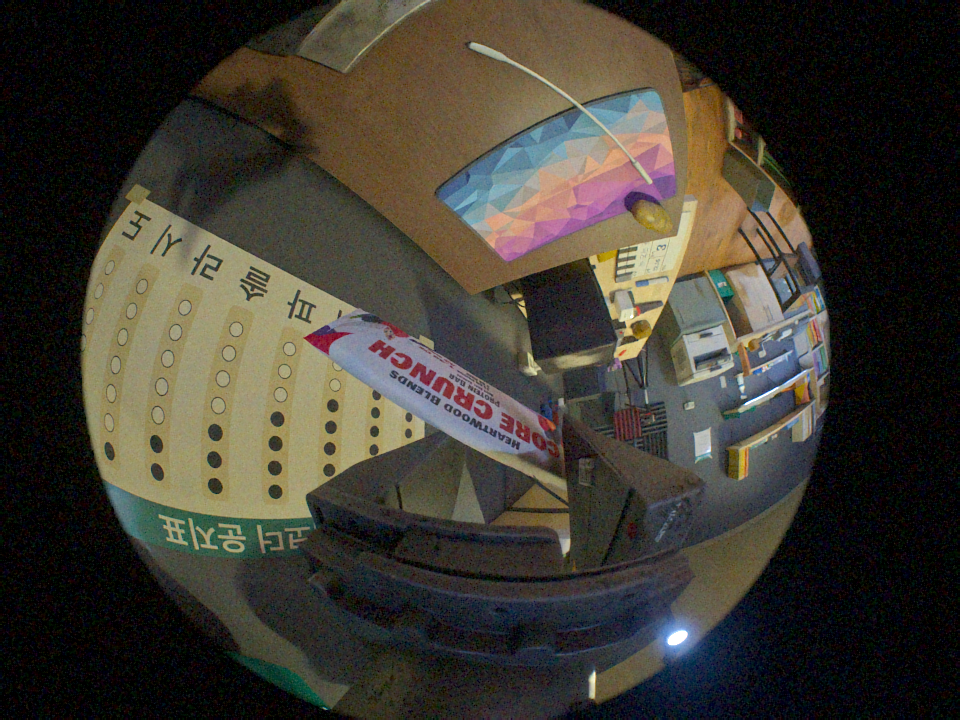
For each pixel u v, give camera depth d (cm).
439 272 40.4
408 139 16.6
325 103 9.9
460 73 9.2
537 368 75.6
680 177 13.1
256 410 12.1
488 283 42.7
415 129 15.5
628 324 80.4
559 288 45.6
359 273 24.0
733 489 67.2
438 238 31.8
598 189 20.5
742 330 85.7
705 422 118.7
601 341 37.5
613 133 12.2
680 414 140.3
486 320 55.7
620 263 46.2
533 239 31.0
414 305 32.0
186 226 6.3
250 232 12.4
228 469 8.7
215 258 9.6
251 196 11.8
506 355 63.7
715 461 97.3
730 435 92.6
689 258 107.0
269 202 13.7
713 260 96.1
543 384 107.8
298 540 11.0
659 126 8.1
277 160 13.5
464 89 11.1
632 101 7.0
